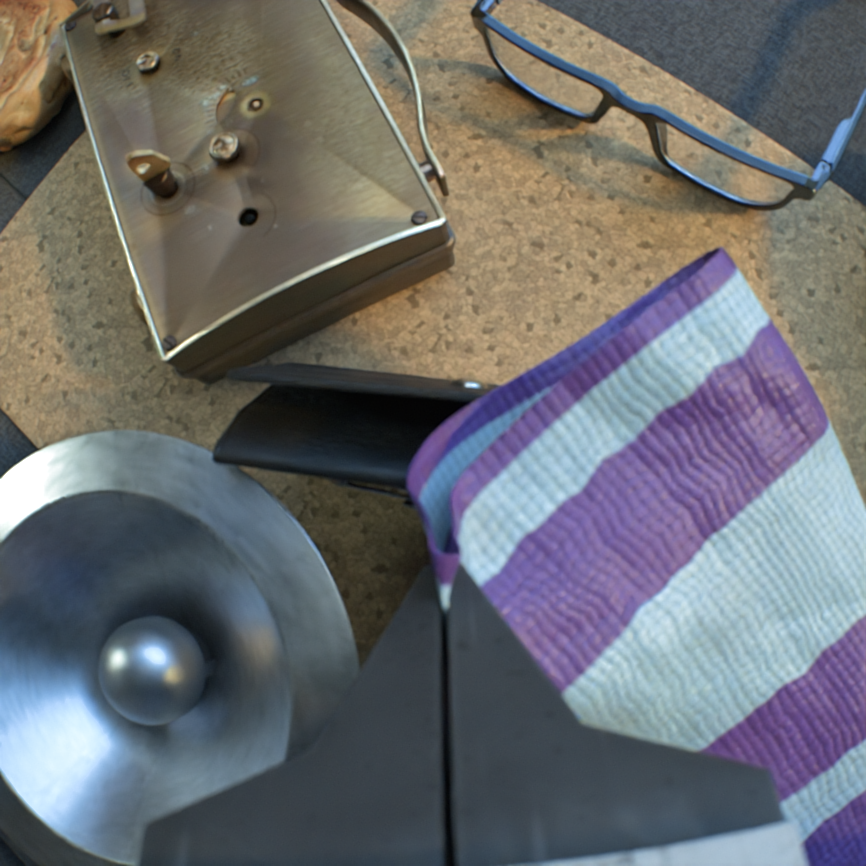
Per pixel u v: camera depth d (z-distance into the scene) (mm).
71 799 181
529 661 104
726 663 149
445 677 114
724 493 146
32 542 188
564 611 139
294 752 166
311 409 186
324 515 227
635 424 144
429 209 202
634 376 143
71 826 175
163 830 83
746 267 222
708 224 226
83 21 234
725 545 147
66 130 268
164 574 198
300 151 211
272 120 214
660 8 243
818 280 218
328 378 167
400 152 206
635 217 229
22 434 249
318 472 166
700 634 146
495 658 106
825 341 215
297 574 172
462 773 87
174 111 220
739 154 197
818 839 151
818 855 150
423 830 80
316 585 171
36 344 251
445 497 150
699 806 77
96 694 202
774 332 147
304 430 175
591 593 141
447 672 119
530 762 87
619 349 142
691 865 70
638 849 74
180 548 187
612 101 208
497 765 87
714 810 76
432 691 101
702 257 155
